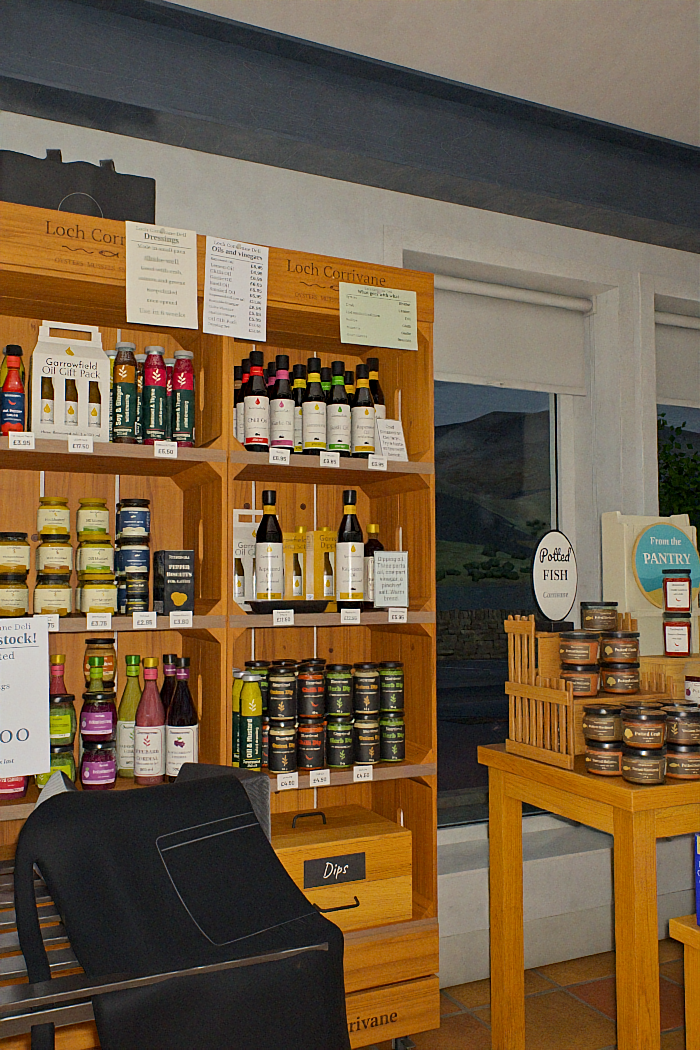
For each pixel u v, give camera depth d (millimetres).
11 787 1720
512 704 2014
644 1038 1651
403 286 2115
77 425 1826
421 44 2269
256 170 2365
